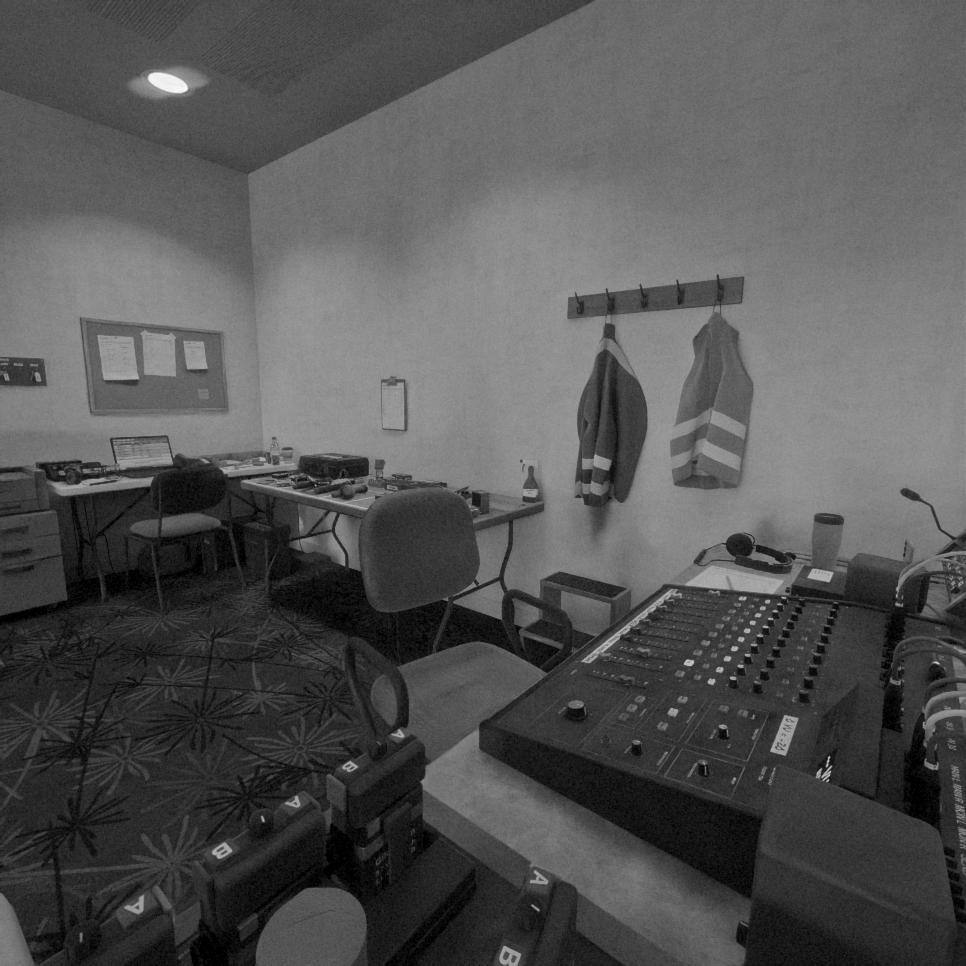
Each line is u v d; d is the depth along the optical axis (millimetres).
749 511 2150
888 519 1866
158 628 2885
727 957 515
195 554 3839
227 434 4270
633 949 405
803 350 1965
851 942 398
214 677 2398
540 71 2496
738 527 2184
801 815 452
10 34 2555
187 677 2395
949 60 1633
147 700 2214
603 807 675
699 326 2185
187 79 2908
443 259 3010
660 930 540
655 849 637
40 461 3361
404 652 1693
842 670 857
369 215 3351
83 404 3503
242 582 3436
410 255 3168
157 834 1547
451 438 3136
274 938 262
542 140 2532
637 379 2366
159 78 2968
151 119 3342
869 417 1865
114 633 2820
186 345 3945
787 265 1965
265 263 4164
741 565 1660
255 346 4370
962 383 1702
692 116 2107
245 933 330
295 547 4367
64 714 2113
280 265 4037
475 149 2781
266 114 3266
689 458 2174
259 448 4496
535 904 309
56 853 1480
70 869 1431
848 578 1154
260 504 4559
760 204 1996
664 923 548
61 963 273
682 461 2156
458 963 395
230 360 4223
